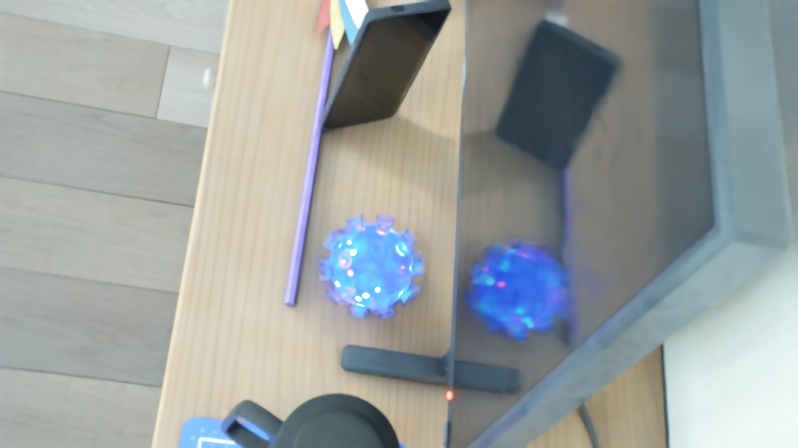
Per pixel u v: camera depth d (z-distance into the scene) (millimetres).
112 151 1484
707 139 440
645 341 512
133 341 1372
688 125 459
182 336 847
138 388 1347
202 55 1584
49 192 1438
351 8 1012
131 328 1379
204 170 916
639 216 496
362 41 838
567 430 880
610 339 516
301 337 867
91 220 1433
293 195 923
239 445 792
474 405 727
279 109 958
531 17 743
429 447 849
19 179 1439
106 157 1478
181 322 852
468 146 873
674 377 907
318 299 885
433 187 956
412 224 935
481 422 703
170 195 1473
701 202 435
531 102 708
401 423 853
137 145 1496
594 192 560
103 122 1501
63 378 1333
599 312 526
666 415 911
